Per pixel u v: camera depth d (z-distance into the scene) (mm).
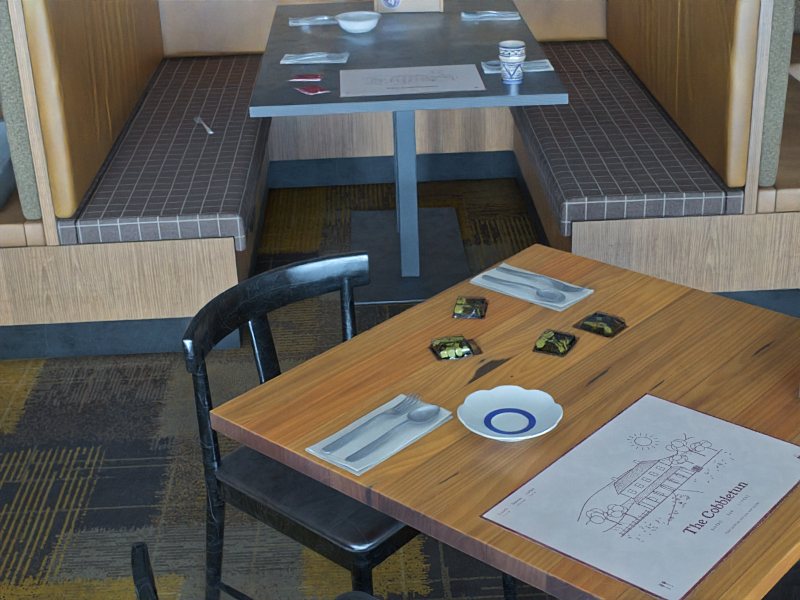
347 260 2437
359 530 2080
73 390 3525
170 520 2926
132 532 2886
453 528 1607
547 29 5227
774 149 3515
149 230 3539
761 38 3377
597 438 1791
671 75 4118
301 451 1789
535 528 1596
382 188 4976
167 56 5217
